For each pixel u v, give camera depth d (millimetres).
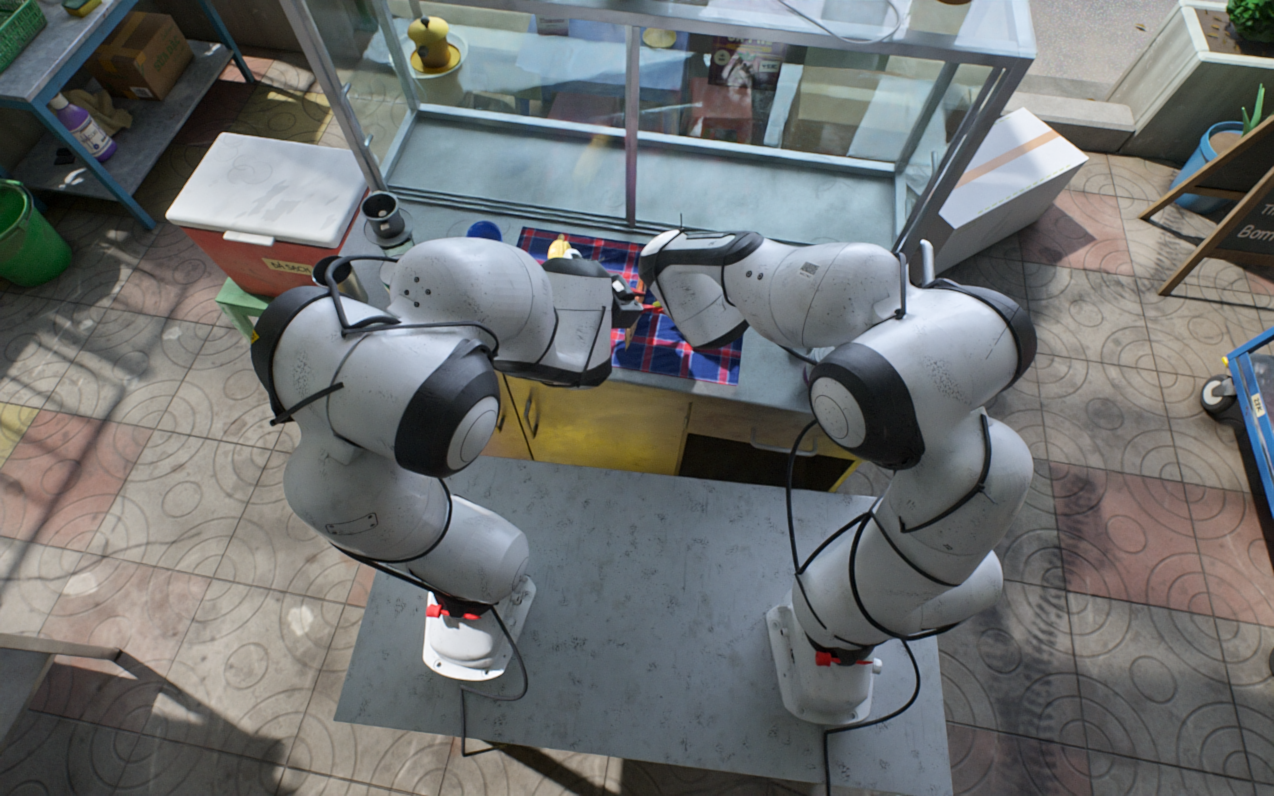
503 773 1596
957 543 587
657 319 1216
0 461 1973
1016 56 866
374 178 1317
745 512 1166
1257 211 1987
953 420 550
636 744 995
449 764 1605
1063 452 1998
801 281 629
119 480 1946
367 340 503
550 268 866
